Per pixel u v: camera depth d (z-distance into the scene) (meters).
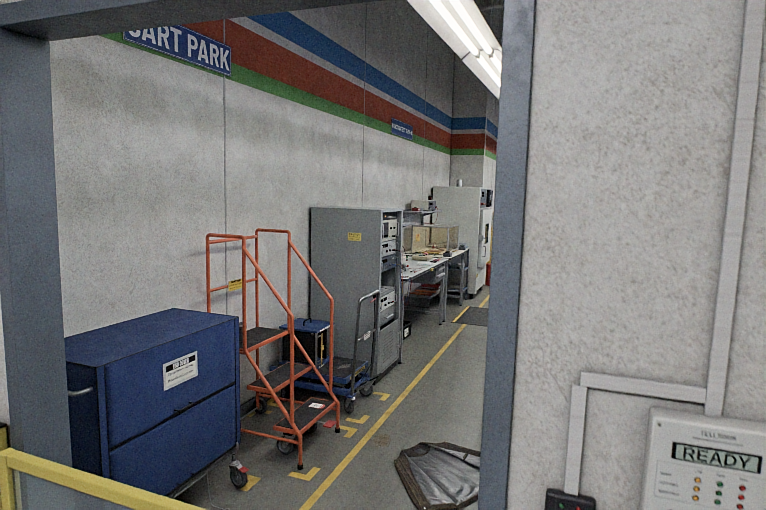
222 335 2.731
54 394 1.480
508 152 0.854
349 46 5.201
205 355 2.615
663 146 0.782
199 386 2.588
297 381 4.096
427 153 8.176
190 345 2.503
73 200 2.437
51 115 1.415
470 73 9.354
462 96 9.451
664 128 0.779
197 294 3.311
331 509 2.767
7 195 1.318
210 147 3.333
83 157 2.471
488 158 9.915
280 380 3.364
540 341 0.880
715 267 0.774
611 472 0.861
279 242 4.205
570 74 0.818
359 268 4.506
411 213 6.942
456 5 2.625
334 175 5.080
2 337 1.399
